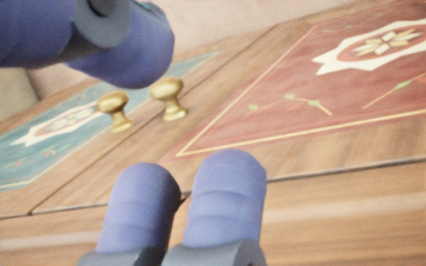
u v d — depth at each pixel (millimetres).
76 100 867
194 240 74
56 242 325
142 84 78
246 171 78
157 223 83
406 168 254
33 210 385
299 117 402
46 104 893
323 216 247
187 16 1023
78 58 69
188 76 685
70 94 936
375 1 750
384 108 359
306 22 795
